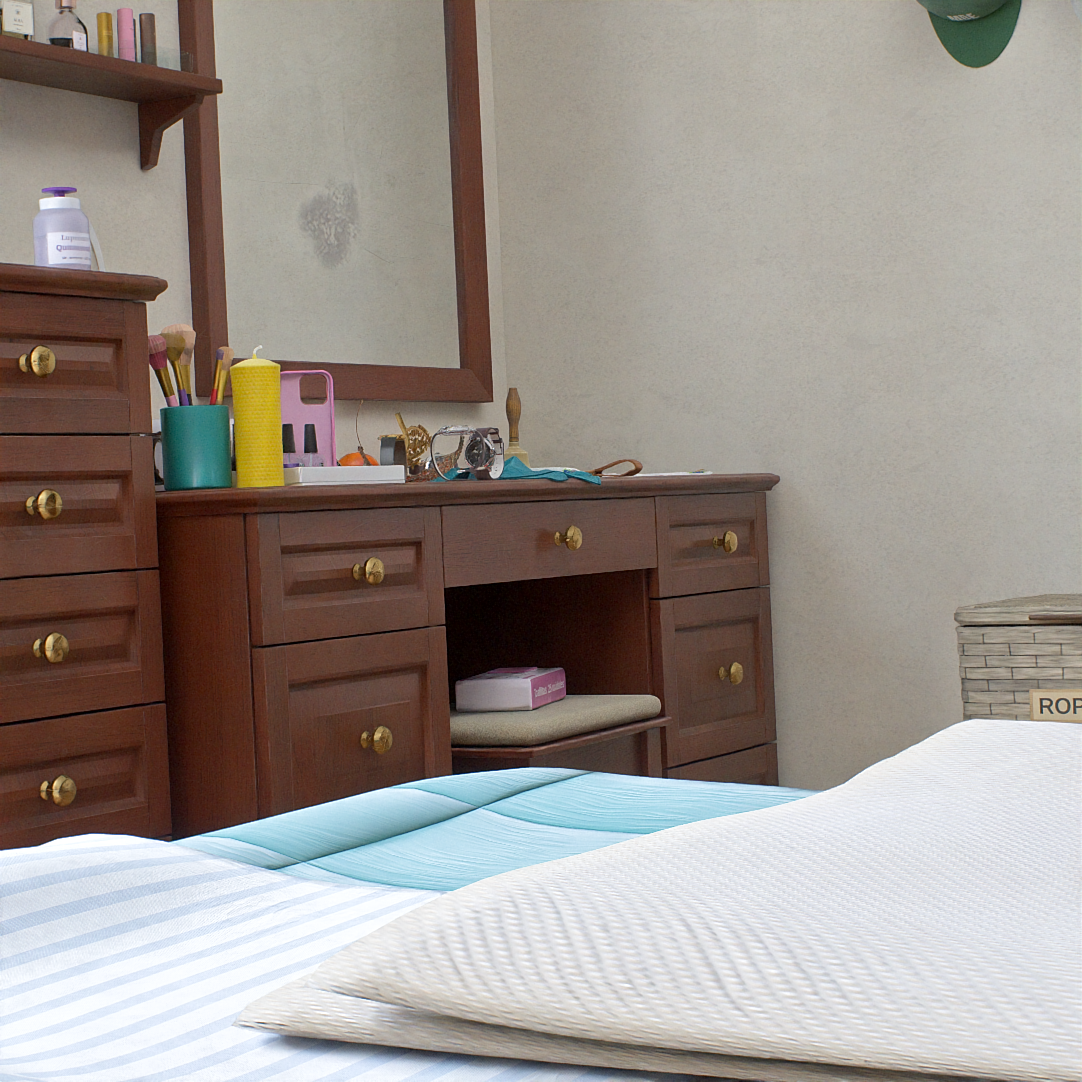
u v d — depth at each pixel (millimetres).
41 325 2498
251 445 2708
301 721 2706
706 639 3571
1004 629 3177
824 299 3743
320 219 3591
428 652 2922
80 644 2535
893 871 802
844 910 733
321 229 3592
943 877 797
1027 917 739
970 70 3605
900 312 3678
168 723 2716
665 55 3872
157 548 2646
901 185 3669
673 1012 643
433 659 2931
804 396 3767
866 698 3731
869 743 3731
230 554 2661
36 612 2478
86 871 942
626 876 775
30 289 2475
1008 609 3173
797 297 3767
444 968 685
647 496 3458
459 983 674
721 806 1178
